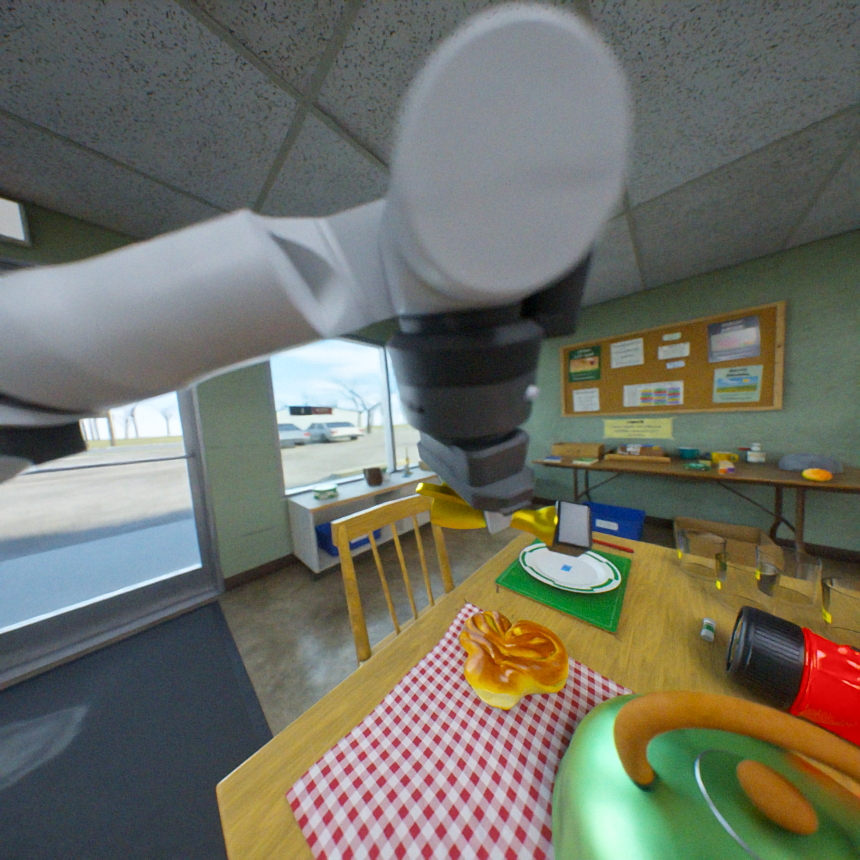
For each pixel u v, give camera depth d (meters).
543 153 0.066
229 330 0.107
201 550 1.468
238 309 0.101
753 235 1.412
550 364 2.506
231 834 0.233
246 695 0.905
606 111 0.063
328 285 0.147
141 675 0.995
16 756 0.759
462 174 0.066
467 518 0.240
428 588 0.818
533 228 0.076
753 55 0.686
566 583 0.533
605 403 2.229
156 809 0.641
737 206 1.202
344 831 0.231
